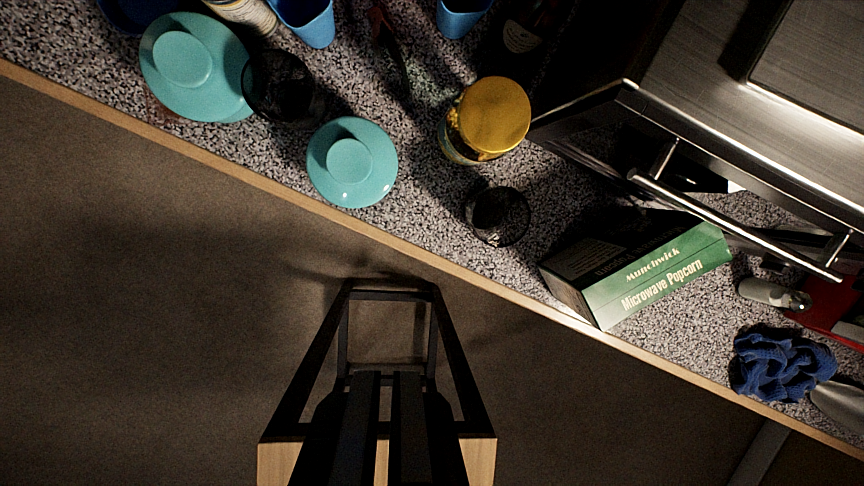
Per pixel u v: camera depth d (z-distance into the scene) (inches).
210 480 60.87
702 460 71.64
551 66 20.18
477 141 14.82
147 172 52.27
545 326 63.45
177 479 60.18
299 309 57.95
